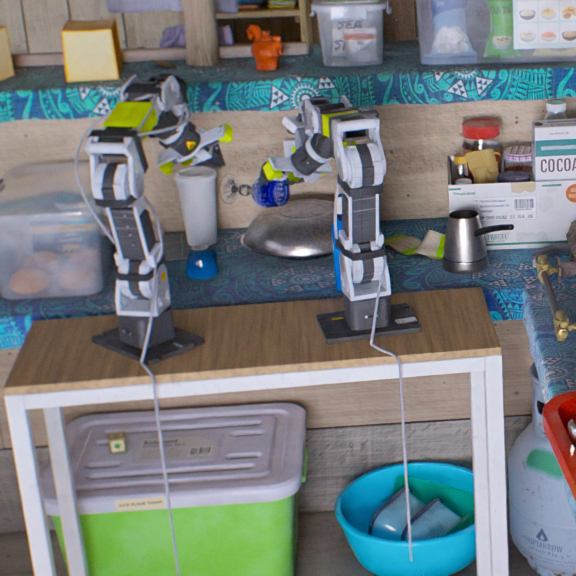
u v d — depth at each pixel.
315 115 2.689
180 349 2.604
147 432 3.304
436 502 3.391
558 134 3.061
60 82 3.154
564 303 2.826
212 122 3.204
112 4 3.450
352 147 2.542
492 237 3.117
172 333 2.646
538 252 2.903
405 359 2.582
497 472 2.694
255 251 3.063
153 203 3.258
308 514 3.568
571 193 3.092
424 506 3.433
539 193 3.087
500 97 3.200
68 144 3.189
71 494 2.878
